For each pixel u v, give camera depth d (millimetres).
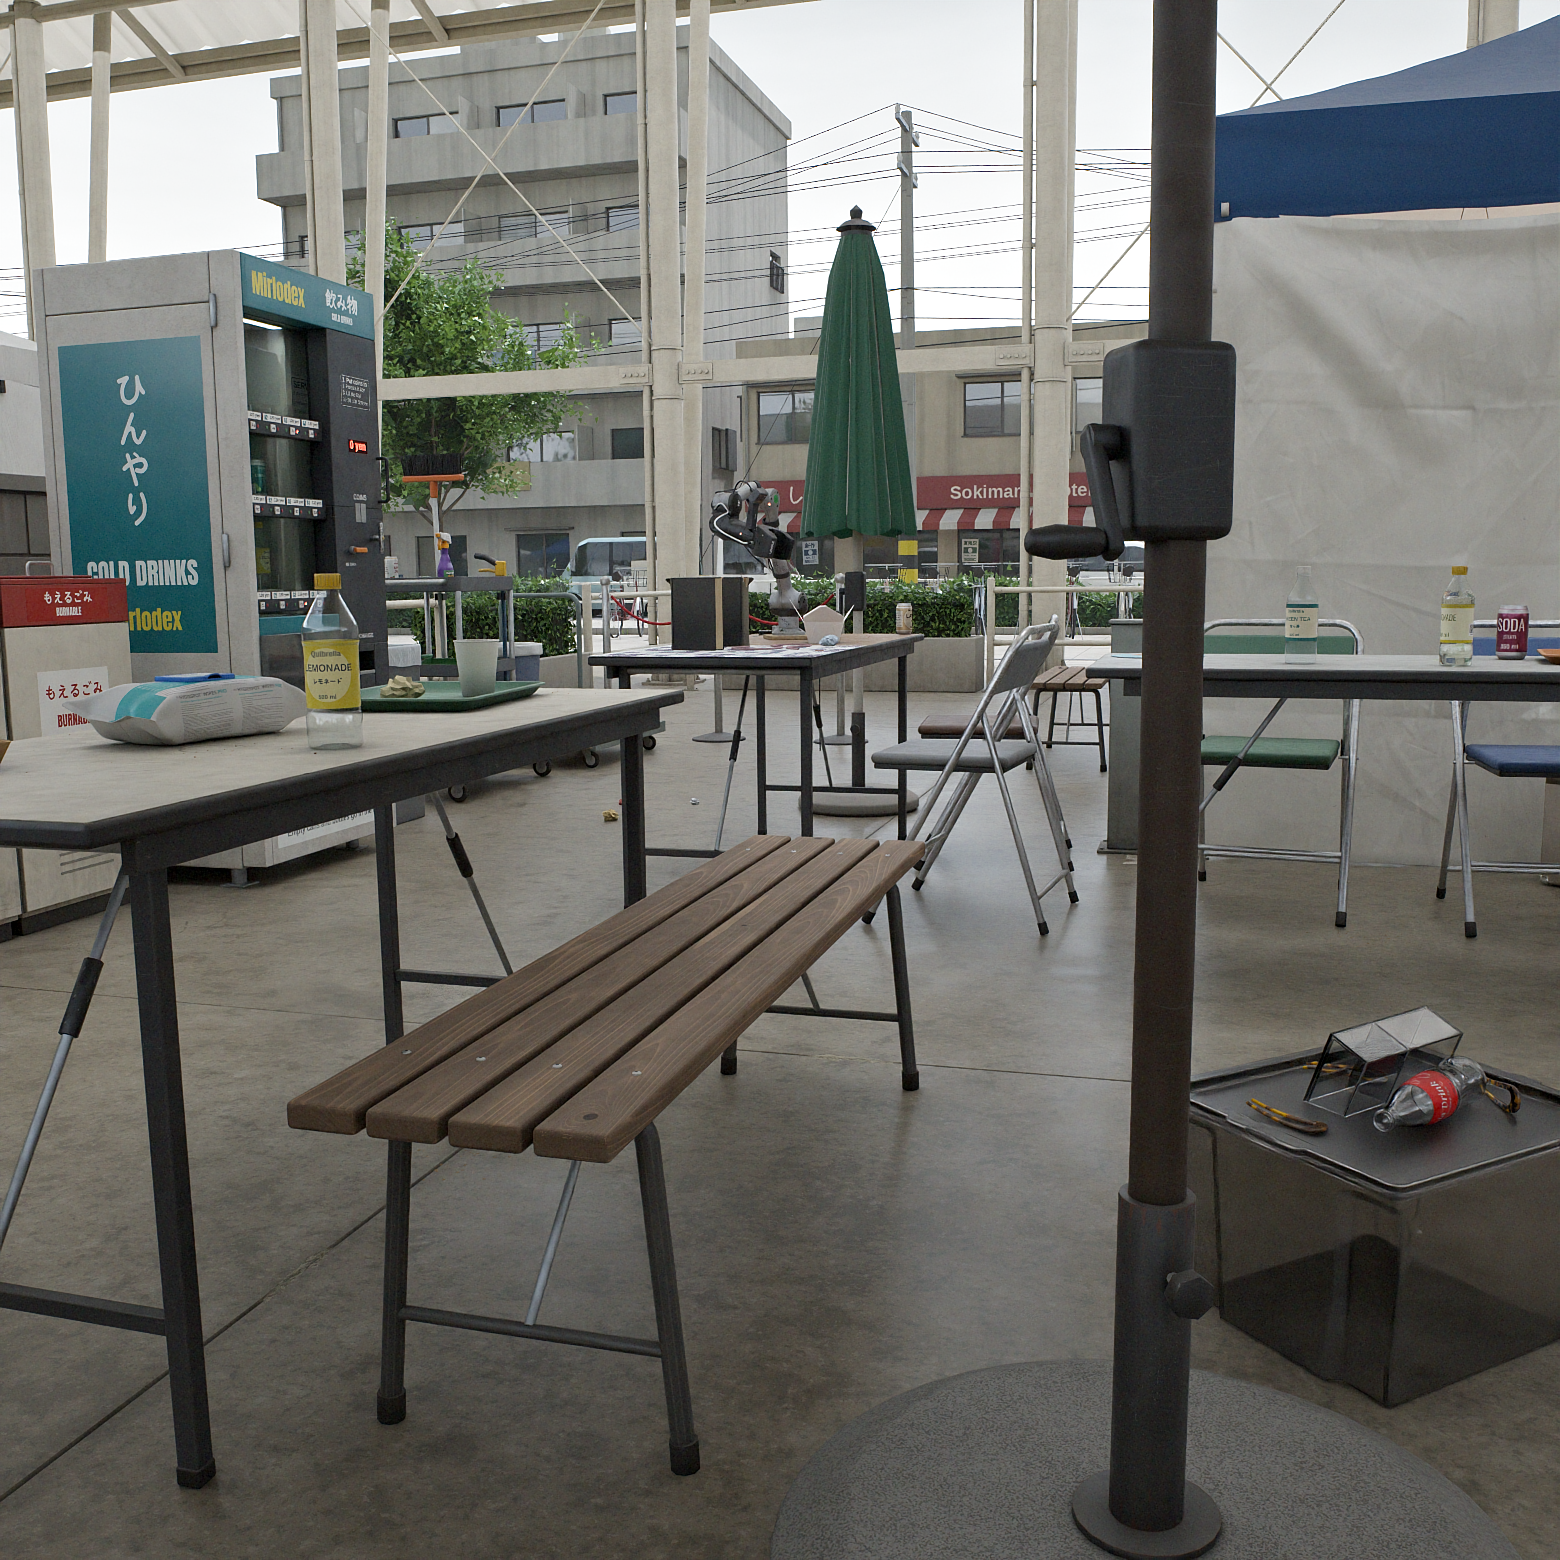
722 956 1908
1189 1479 1333
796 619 4739
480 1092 1428
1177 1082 1201
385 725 2072
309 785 1561
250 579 4235
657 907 2195
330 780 1598
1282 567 4493
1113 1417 1265
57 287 4278
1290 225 4372
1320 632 4489
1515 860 4432
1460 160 4223
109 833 1274
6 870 3723
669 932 2040
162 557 4301
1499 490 4294
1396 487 4369
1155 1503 1244
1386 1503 1291
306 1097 1399
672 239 12066
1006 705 4433
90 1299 1493
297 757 1706
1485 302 4235
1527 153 4170
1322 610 4477
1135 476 1115
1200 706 1167
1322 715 4528
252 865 4360
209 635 4292
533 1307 1540
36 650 3798
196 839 1415
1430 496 4347
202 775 1555
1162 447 1111
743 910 2170
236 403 4163
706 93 12689
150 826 1325
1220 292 4452
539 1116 1359
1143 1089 1209
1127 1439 1247
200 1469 1468
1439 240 4263
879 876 2404
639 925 2083
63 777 1552
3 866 3713
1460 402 4288
